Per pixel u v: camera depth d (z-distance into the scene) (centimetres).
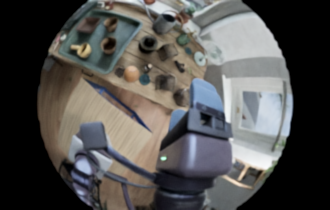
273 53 19.3
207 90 10.5
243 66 52.9
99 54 37.0
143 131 54.3
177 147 6.7
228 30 36.6
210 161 5.2
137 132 52.8
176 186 5.1
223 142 6.4
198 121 7.1
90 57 34.9
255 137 56.2
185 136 6.5
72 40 25.2
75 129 35.5
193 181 5.2
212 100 9.6
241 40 36.9
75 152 22.8
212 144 6.0
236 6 16.6
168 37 53.1
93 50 34.9
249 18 15.0
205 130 6.7
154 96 53.1
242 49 43.4
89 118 40.0
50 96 59.1
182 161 5.2
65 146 30.1
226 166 5.0
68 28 16.1
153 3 37.2
